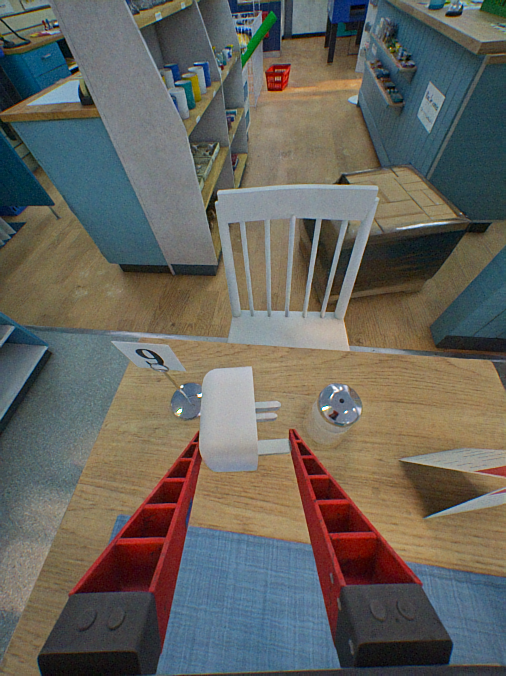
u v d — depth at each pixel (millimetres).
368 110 2665
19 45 2202
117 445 425
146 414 451
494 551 319
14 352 1330
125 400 469
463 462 291
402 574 82
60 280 1788
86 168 1198
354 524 105
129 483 392
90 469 407
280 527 348
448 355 1251
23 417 1237
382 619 68
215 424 140
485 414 409
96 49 848
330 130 2905
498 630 282
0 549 951
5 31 2531
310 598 307
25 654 300
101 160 1158
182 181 1185
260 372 480
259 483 379
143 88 918
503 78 1118
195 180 1174
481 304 1003
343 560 94
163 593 83
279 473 384
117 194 1290
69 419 1214
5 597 875
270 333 866
